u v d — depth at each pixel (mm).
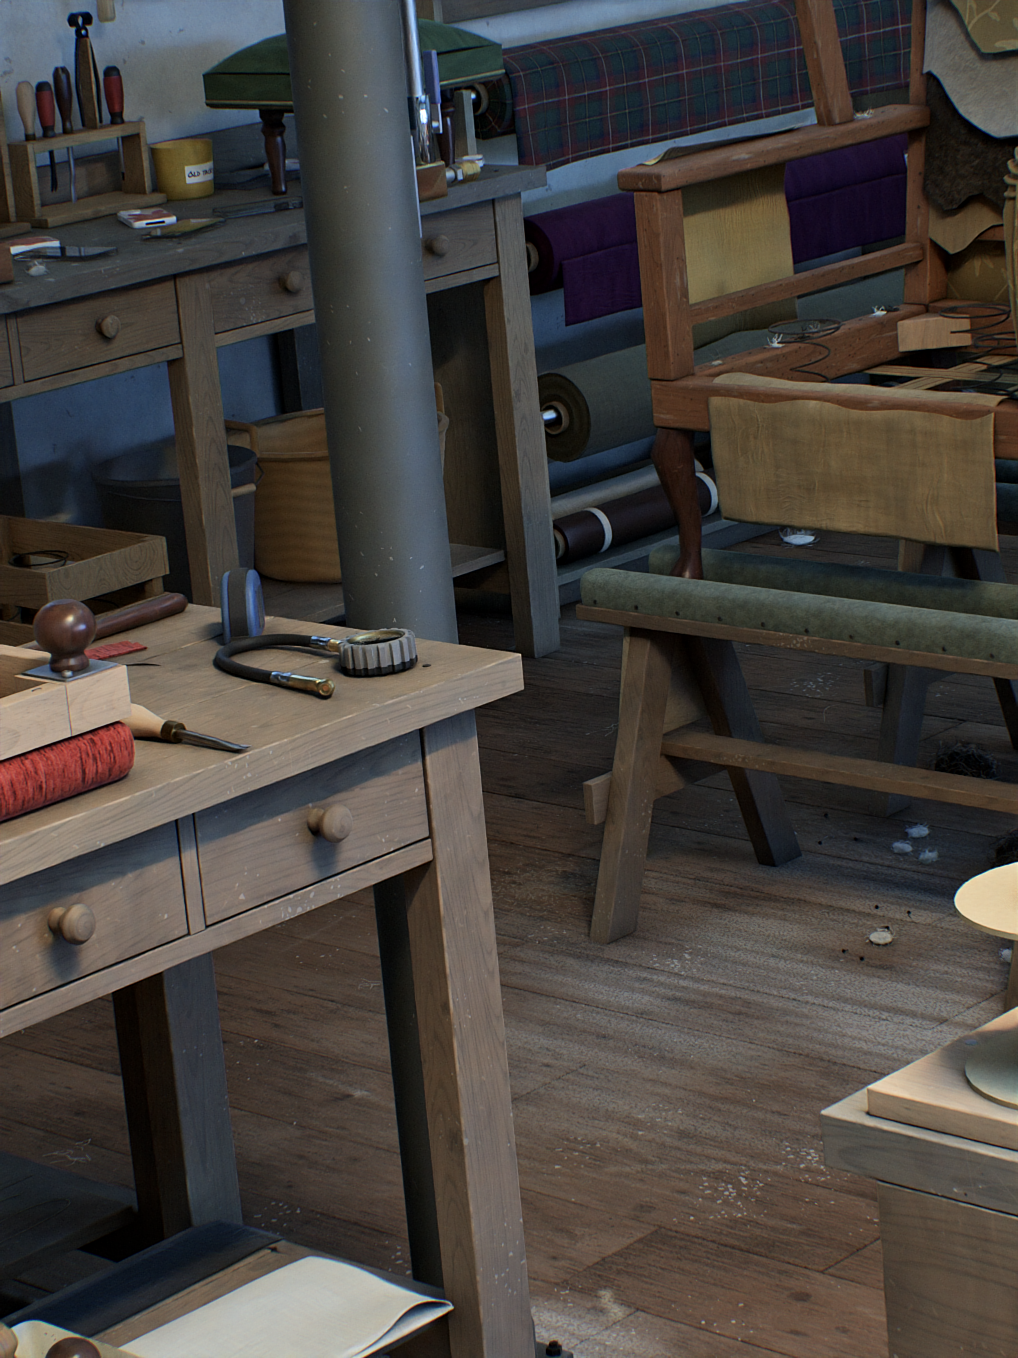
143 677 3545
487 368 6969
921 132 5524
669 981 5059
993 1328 2198
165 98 6756
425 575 3686
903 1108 2217
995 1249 2182
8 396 5791
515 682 3507
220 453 6127
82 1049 5002
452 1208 3606
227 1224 3881
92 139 6444
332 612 6431
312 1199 4441
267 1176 4521
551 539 6986
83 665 3180
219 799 3243
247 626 3619
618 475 7658
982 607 4969
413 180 3623
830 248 7531
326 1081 4808
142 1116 3987
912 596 5045
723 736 5315
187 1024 3854
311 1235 4337
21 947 3140
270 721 3354
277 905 3356
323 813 3352
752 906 5329
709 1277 4131
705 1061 4761
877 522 4955
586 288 7003
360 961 5247
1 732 3099
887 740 5681
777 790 5466
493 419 6991
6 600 6064
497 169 6590
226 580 3629
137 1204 4031
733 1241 4218
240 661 3571
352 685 3449
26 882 3136
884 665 5685
